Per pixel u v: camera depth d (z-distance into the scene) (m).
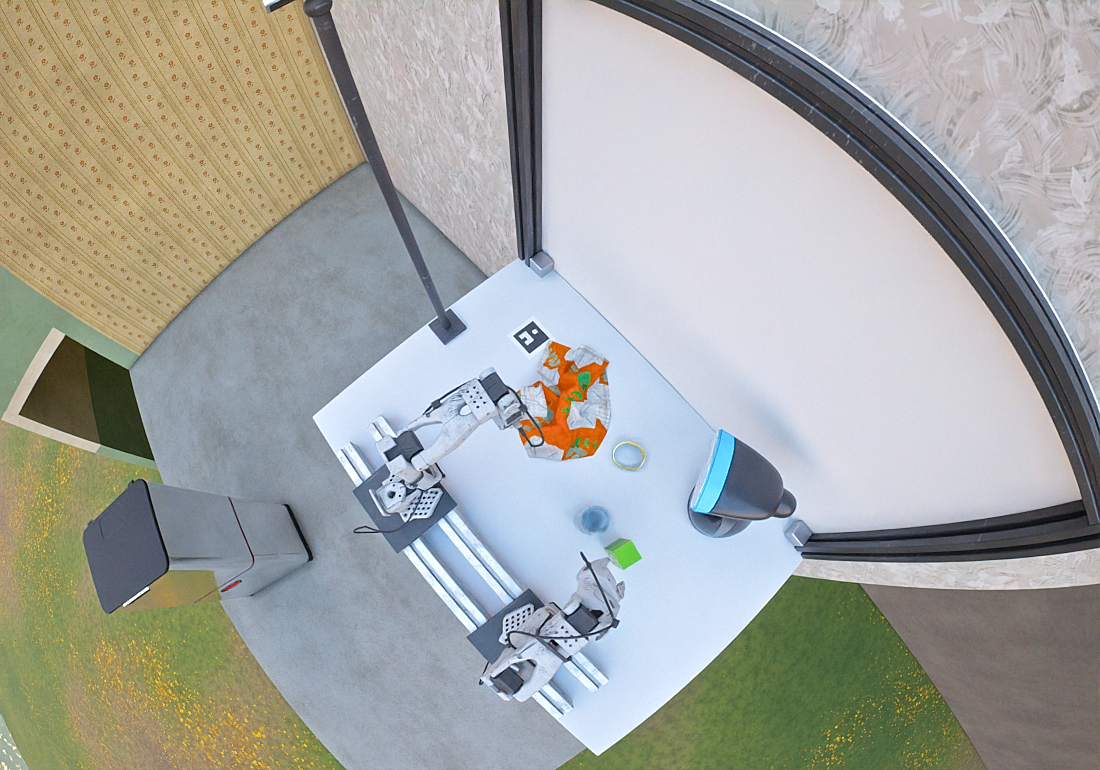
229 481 1.569
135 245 1.352
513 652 0.491
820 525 0.693
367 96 1.410
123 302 1.473
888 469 0.456
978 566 0.493
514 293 0.931
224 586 1.084
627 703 0.667
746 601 0.726
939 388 0.322
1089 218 0.133
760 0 0.302
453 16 0.697
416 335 0.899
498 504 0.792
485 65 0.771
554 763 1.235
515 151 0.644
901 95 0.262
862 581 0.925
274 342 1.777
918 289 0.290
